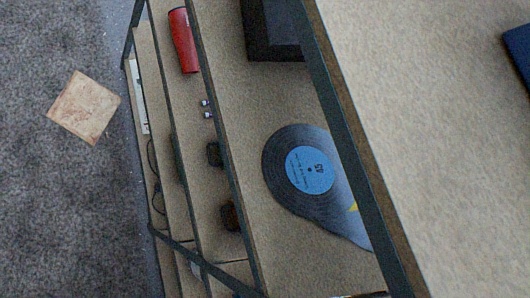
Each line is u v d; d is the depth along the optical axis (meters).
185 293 1.201
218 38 0.718
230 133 0.660
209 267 0.858
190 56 1.014
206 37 0.719
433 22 0.375
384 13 0.378
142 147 1.723
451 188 0.325
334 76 0.368
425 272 0.304
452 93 0.352
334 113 0.374
